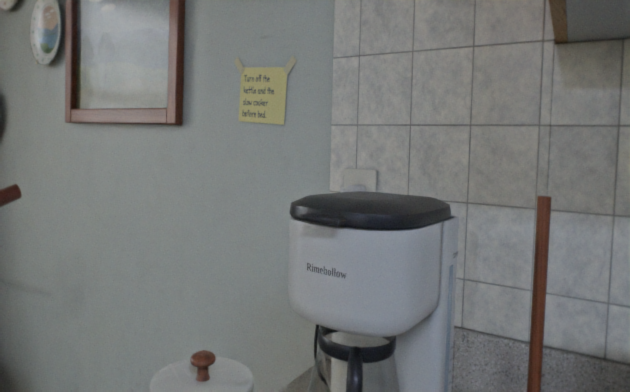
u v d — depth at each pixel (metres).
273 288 1.001
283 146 0.976
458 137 0.776
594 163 0.672
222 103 1.064
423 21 0.802
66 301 1.434
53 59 1.434
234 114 1.045
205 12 1.084
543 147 0.708
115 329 1.304
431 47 0.796
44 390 1.522
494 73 0.742
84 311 1.383
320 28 0.920
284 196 0.979
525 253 0.726
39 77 1.481
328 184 0.921
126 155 1.254
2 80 1.612
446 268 0.596
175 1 1.101
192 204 1.125
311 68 0.934
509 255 0.738
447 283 0.603
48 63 1.406
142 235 1.228
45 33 1.434
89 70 1.322
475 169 0.763
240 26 1.029
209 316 1.106
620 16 0.557
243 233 1.041
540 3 0.703
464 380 0.769
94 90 1.312
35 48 1.455
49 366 1.500
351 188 0.837
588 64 0.672
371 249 0.486
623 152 0.653
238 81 1.036
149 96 1.187
